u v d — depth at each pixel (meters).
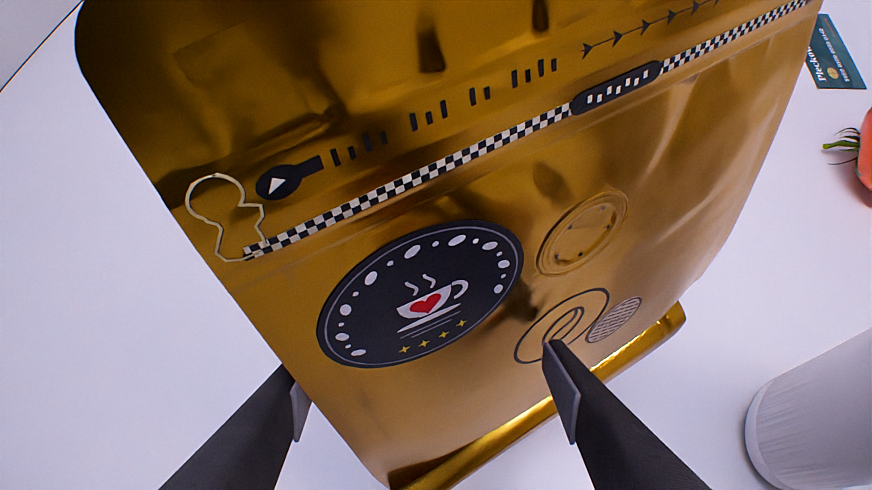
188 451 0.317
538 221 0.101
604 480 0.087
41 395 0.334
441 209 0.088
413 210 0.086
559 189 0.099
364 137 0.070
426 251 0.093
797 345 0.321
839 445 0.205
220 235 0.070
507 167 0.089
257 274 0.080
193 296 0.358
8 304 0.362
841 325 0.324
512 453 0.309
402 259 0.092
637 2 0.077
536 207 0.098
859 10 0.437
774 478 0.270
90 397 0.332
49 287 0.366
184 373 0.337
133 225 0.382
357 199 0.077
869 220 0.352
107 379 0.337
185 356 0.341
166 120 0.057
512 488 0.301
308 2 0.056
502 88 0.076
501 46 0.072
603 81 0.084
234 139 0.063
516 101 0.078
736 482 0.292
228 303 0.354
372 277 0.092
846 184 0.364
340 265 0.087
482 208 0.092
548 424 0.314
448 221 0.091
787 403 0.251
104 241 0.378
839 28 0.427
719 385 0.316
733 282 0.341
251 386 0.332
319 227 0.077
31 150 0.419
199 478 0.071
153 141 0.058
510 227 0.099
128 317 0.354
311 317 0.093
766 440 0.267
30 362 0.344
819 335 0.322
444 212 0.089
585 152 0.096
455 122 0.076
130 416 0.327
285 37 0.057
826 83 0.401
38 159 0.414
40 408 0.330
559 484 0.300
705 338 0.328
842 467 0.209
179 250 0.372
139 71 0.051
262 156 0.065
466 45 0.069
